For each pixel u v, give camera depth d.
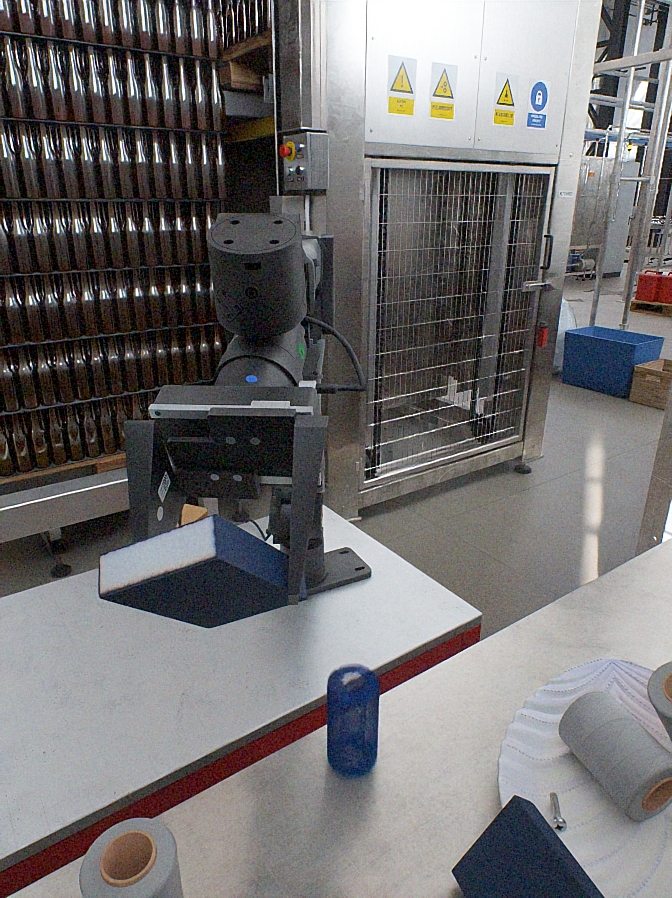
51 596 0.821
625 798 0.456
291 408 0.358
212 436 0.363
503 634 0.689
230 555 0.300
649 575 0.798
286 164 2.106
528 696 0.602
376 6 1.987
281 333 0.408
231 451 0.374
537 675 0.629
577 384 4.839
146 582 0.299
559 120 2.614
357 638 0.740
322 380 2.363
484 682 0.620
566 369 4.888
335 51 1.952
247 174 3.433
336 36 1.939
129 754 0.584
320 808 0.491
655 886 0.428
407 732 0.561
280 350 0.414
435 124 2.258
